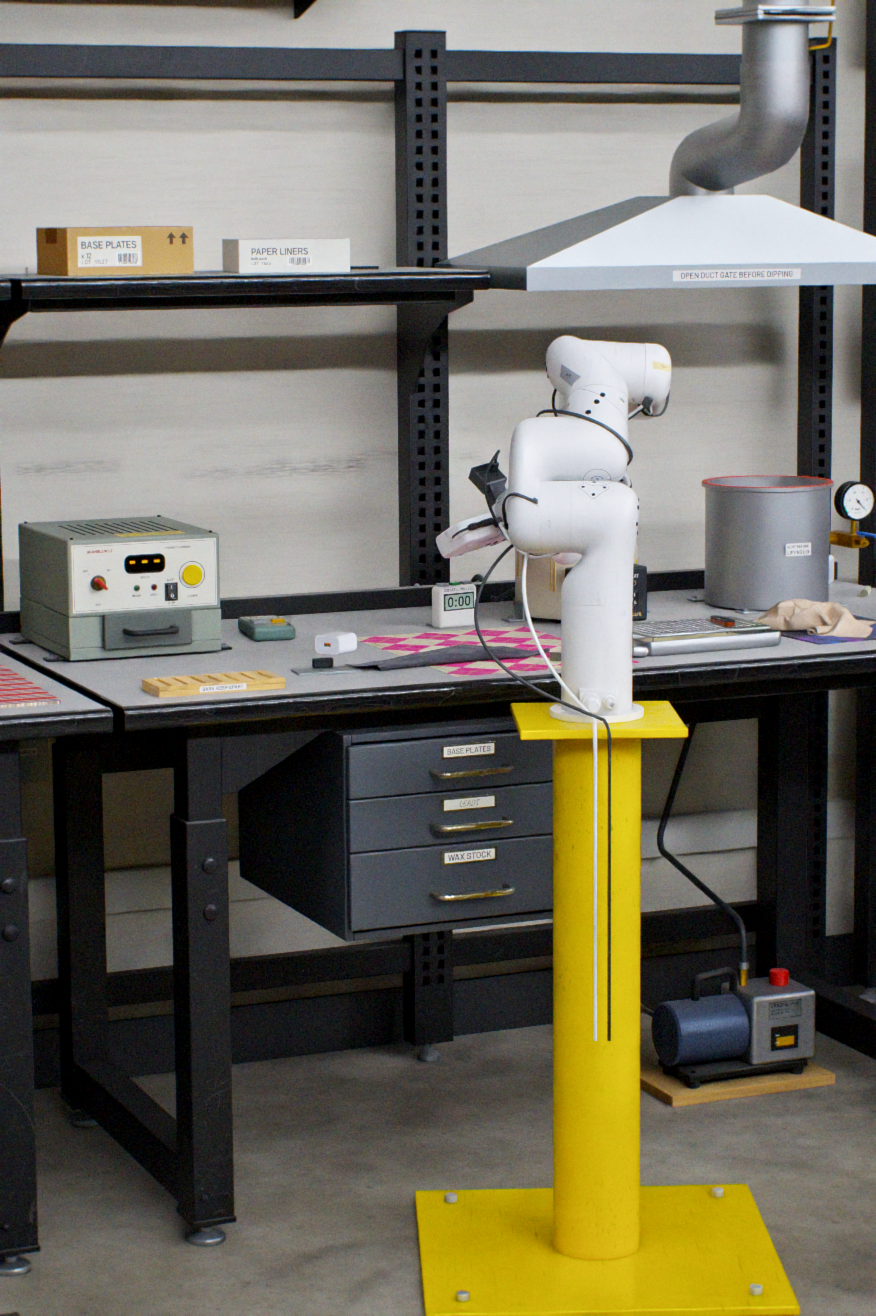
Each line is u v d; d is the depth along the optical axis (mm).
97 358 4724
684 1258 4015
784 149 4420
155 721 3892
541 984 5192
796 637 4444
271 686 4016
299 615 4737
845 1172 4403
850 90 5199
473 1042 5099
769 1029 4798
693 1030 4749
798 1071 4835
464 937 4978
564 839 3944
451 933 4958
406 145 4737
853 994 4968
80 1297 3921
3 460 4686
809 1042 4832
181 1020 4075
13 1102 3955
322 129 4822
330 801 4108
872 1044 4822
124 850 4854
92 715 3858
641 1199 4253
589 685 3905
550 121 4980
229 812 4918
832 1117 4668
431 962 4950
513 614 4731
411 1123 4653
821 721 5189
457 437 4991
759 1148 4518
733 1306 3839
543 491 3887
